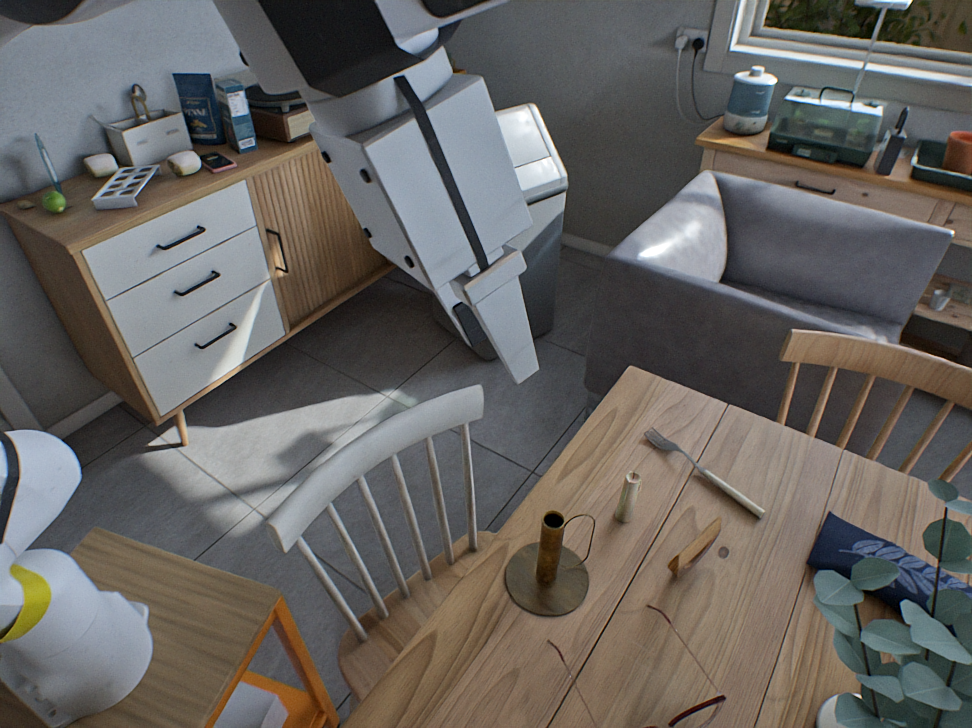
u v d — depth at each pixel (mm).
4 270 1659
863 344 1013
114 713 768
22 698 774
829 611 324
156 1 1717
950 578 695
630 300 1417
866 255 1553
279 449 1927
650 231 1499
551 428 1970
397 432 903
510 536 794
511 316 298
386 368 2227
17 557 620
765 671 646
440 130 232
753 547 768
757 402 1342
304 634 1450
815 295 1660
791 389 1102
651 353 1457
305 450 1921
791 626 684
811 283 1640
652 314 1398
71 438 1984
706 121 2218
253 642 856
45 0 200
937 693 256
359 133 232
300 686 1353
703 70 2126
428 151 234
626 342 1489
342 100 224
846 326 1558
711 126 2031
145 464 1888
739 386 1349
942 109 1768
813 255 1606
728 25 1988
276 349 2333
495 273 273
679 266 1500
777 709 615
